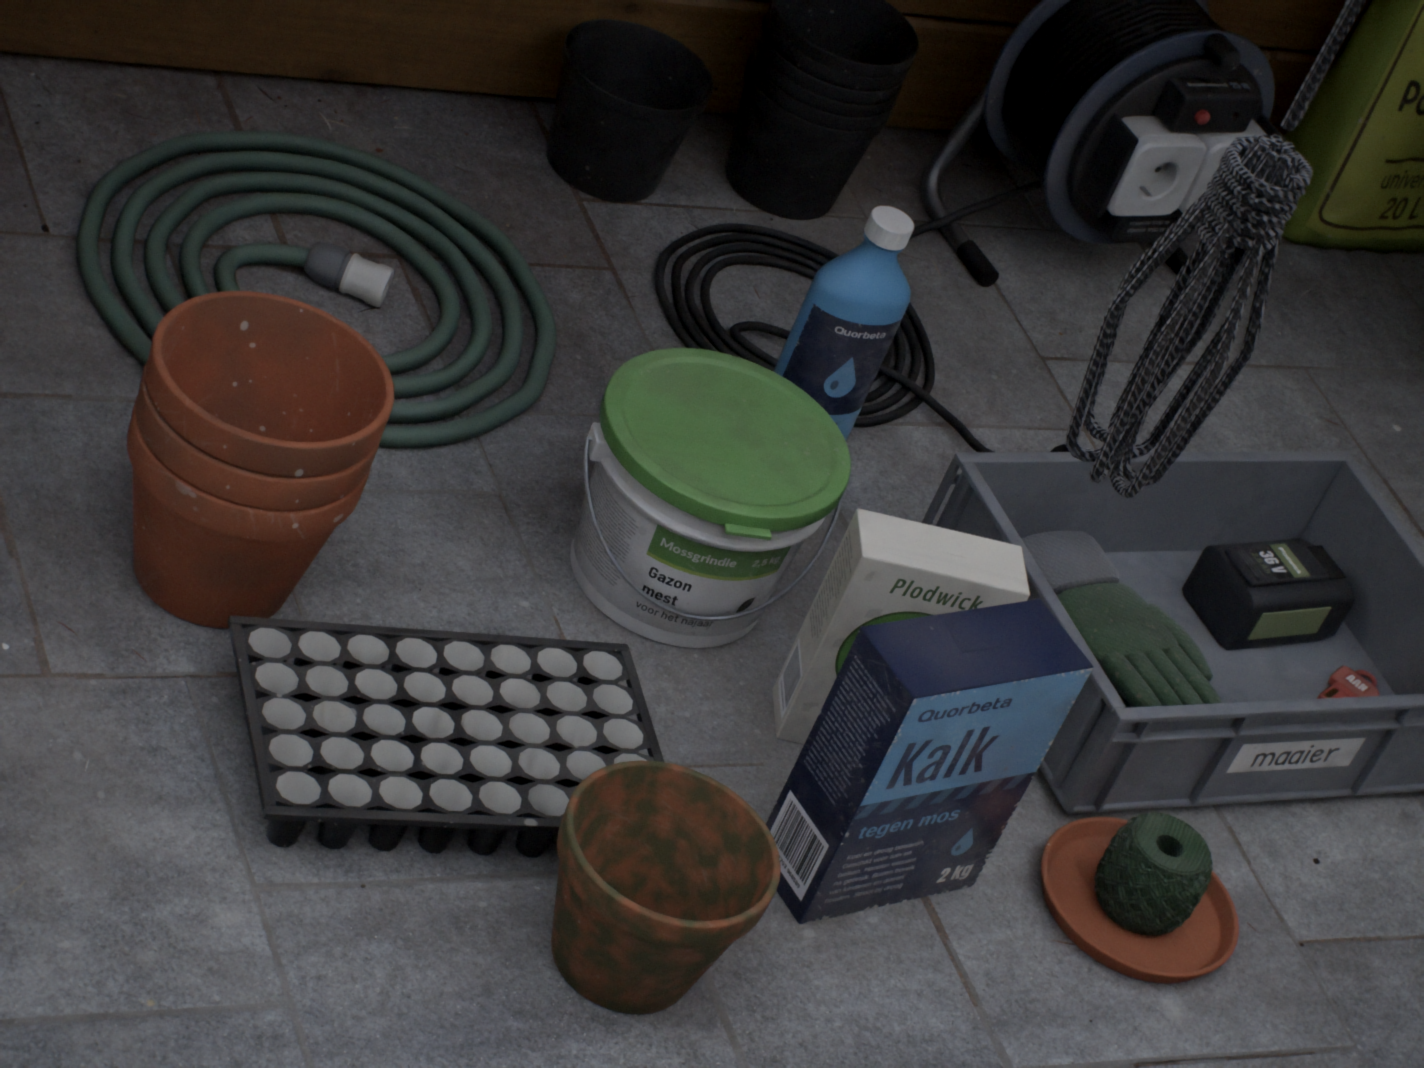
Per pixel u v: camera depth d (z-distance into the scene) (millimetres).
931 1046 2206
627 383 2406
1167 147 2850
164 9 2747
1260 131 2925
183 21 2761
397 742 2190
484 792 2192
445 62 2886
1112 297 3038
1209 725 2416
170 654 2253
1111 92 2860
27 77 2726
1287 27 3213
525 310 2709
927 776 2196
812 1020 2187
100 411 2428
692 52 2893
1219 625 2639
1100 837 2424
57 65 2754
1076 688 2213
